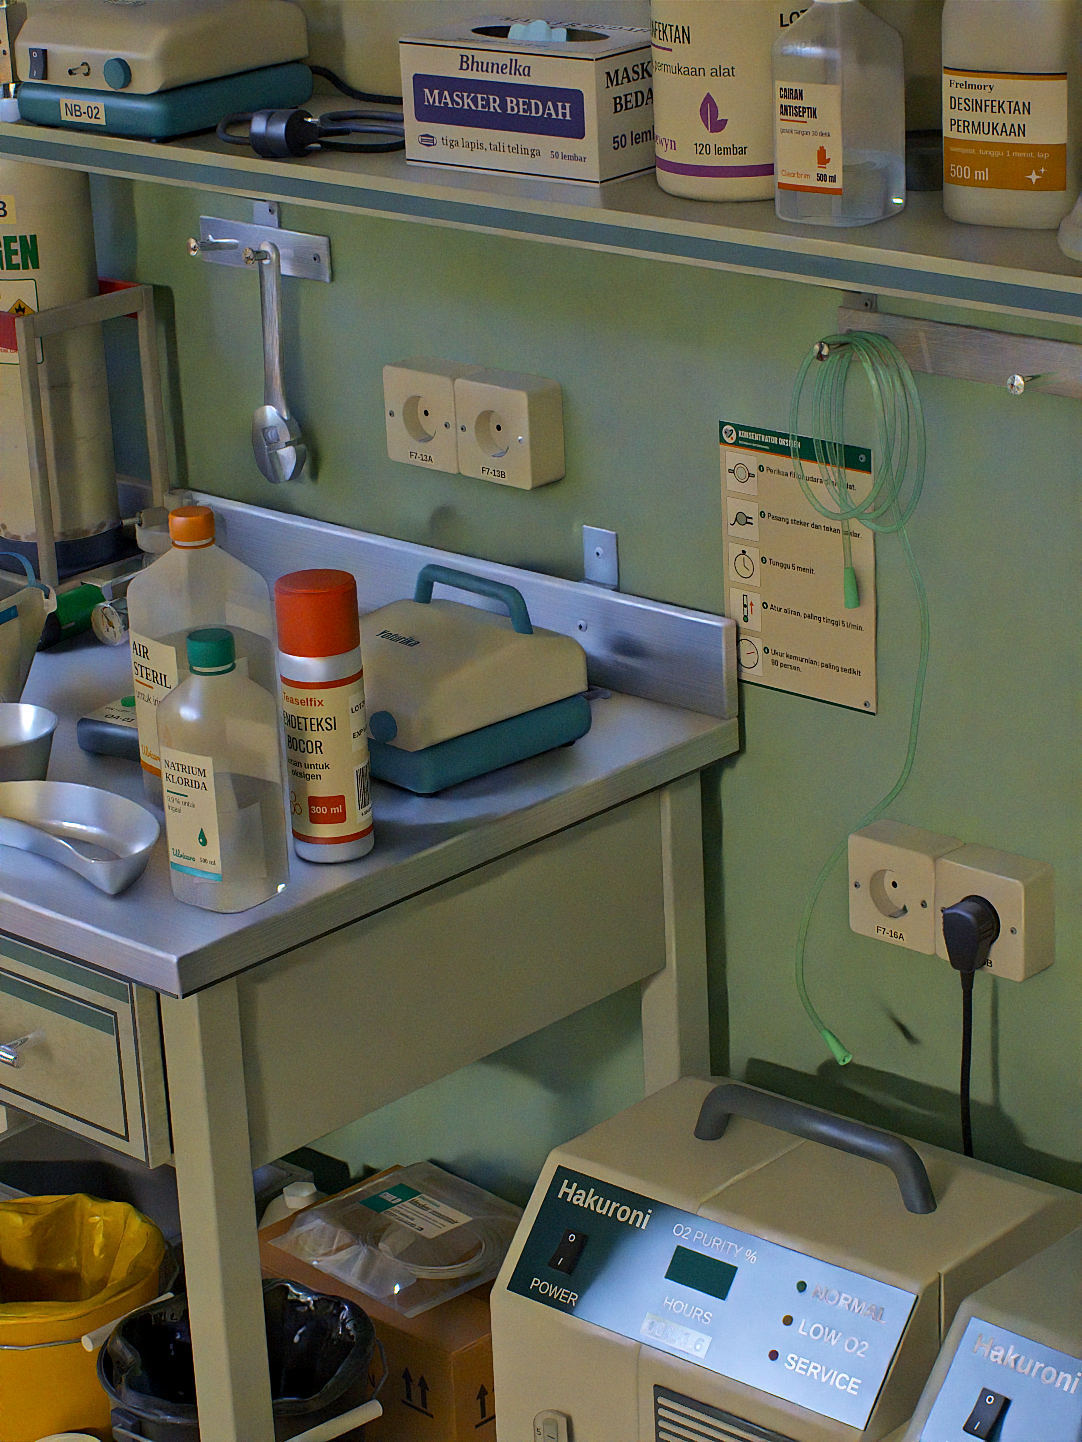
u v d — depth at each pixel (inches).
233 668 96.36
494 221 98.14
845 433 104.83
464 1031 105.60
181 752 96.31
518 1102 123.63
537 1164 123.87
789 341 105.32
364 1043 102.51
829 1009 111.97
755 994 114.06
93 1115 100.40
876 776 107.82
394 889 100.49
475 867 102.78
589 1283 102.78
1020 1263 100.46
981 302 87.42
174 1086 98.54
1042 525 100.77
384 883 100.13
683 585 111.14
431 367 114.74
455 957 104.64
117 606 119.00
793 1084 114.02
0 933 101.01
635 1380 101.42
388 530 119.90
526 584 114.41
